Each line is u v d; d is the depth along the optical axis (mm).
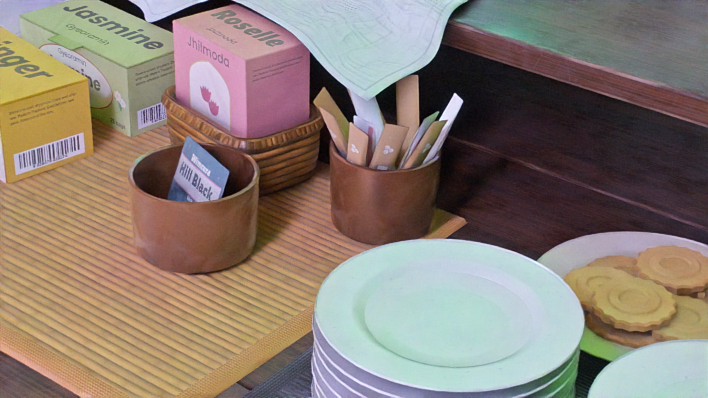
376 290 812
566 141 1155
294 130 1028
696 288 906
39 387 842
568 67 976
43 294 924
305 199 1048
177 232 927
